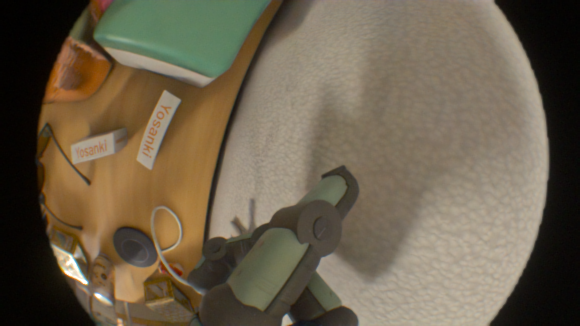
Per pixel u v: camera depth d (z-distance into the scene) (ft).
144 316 0.571
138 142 0.546
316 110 0.430
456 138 0.180
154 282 0.634
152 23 0.207
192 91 0.653
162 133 0.472
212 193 0.931
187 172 0.736
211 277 0.176
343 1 0.413
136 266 0.548
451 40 0.165
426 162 0.220
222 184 0.821
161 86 0.552
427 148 0.221
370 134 0.310
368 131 0.314
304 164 0.428
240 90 0.896
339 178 0.194
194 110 0.686
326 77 0.423
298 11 0.634
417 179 0.228
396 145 0.267
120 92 0.420
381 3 0.296
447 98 0.193
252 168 0.615
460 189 0.165
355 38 0.363
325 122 0.401
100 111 0.364
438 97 0.208
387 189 0.267
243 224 0.602
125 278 0.495
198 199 0.800
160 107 0.443
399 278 0.202
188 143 0.708
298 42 0.562
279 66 0.623
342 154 0.352
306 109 0.459
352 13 0.378
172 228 0.728
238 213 0.644
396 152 0.265
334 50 0.415
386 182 0.271
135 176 0.561
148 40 0.224
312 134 0.426
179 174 0.711
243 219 0.607
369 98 0.321
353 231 0.297
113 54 0.241
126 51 0.237
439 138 0.205
